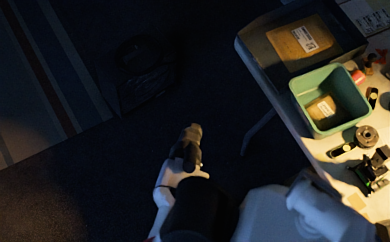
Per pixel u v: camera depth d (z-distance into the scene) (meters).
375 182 1.630
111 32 2.772
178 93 2.631
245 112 2.598
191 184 1.142
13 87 2.613
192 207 1.095
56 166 2.450
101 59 2.345
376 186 1.629
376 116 1.764
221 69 2.697
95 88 2.624
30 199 2.380
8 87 2.612
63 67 2.669
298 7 1.923
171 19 2.818
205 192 1.129
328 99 1.765
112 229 2.334
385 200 1.641
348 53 1.794
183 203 1.109
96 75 2.660
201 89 2.645
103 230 2.331
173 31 2.786
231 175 2.457
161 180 1.446
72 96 2.602
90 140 2.510
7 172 2.431
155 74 2.588
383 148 1.523
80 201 2.383
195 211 1.088
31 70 2.656
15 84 2.620
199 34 2.783
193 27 2.801
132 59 2.351
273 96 1.785
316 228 1.018
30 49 2.708
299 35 1.860
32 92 2.604
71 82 2.634
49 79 2.638
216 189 1.155
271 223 1.098
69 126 2.533
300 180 1.037
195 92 2.636
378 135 1.700
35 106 2.572
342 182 1.662
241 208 1.181
